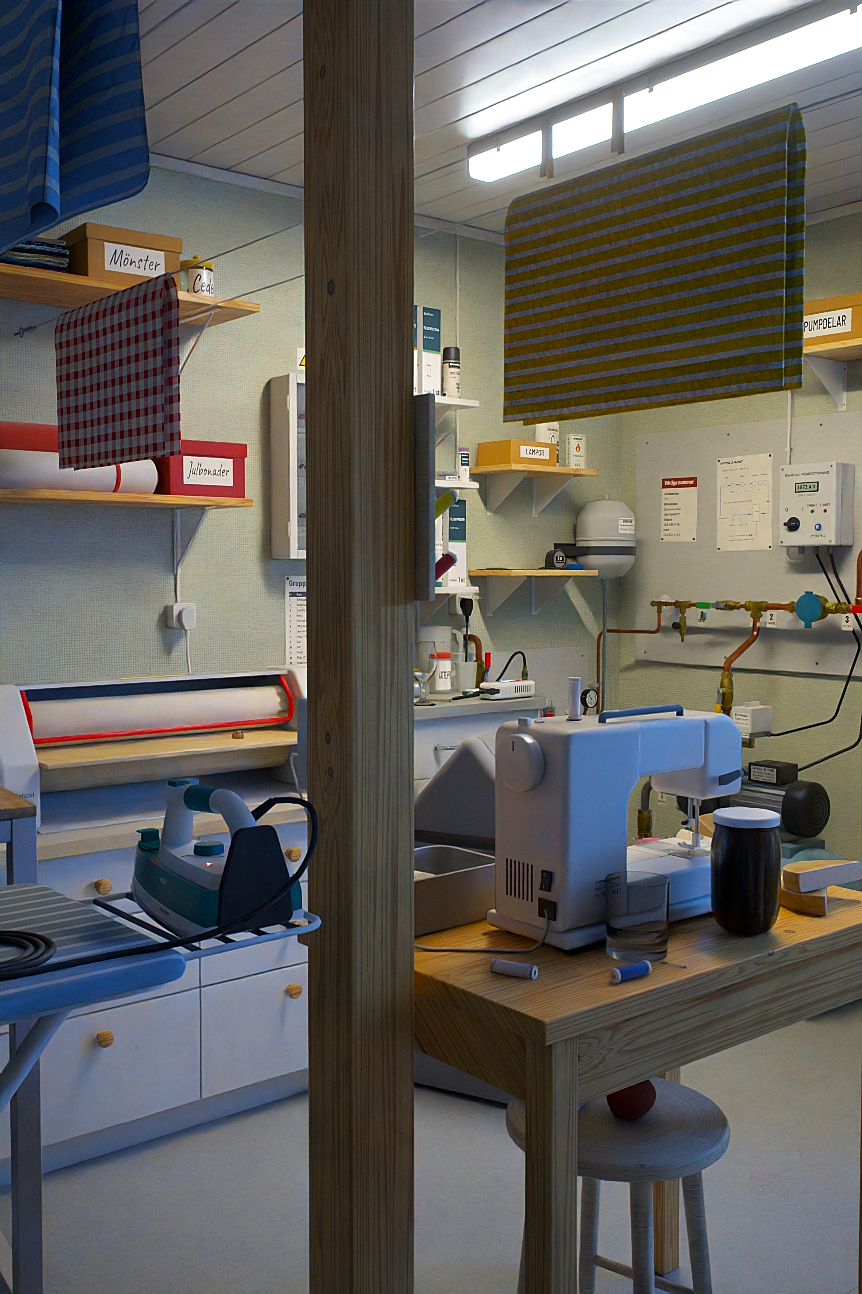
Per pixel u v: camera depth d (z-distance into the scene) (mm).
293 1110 2871
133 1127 2697
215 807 1302
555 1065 1403
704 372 1634
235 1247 2293
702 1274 1835
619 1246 2296
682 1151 1698
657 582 4216
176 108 2885
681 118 2948
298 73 2683
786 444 3804
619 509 4061
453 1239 2319
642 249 1706
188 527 3301
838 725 3717
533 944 1662
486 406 3942
